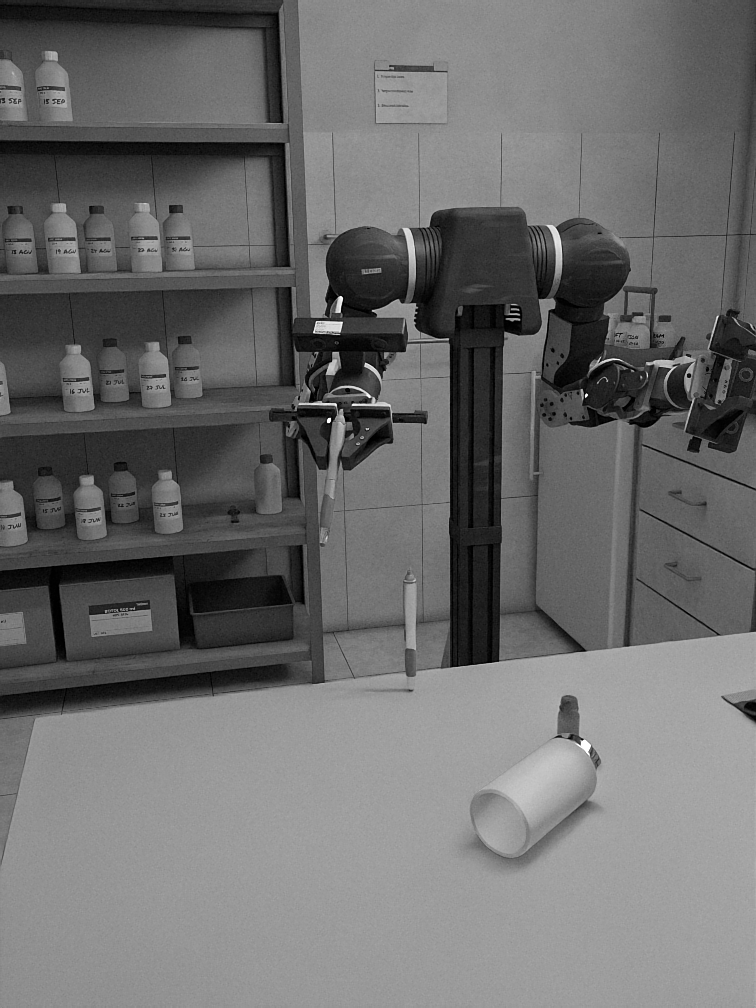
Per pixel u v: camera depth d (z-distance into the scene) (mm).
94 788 925
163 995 669
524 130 2876
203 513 2819
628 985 670
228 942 718
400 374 2977
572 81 2872
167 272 2407
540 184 2927
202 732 1026
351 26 2699
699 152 3012
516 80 2835
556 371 1432
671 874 785
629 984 671
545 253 1296
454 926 729
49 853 828
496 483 1382
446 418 3045
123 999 667
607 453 2611
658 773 931
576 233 1308
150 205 2698
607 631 2698
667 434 2374
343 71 2724
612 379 1319
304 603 3050
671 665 1164
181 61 2627
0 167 2594
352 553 3088
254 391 2791
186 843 837
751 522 2061
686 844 823
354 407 1051
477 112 2833
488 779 926
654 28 2887
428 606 3194
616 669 1156
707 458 2208
